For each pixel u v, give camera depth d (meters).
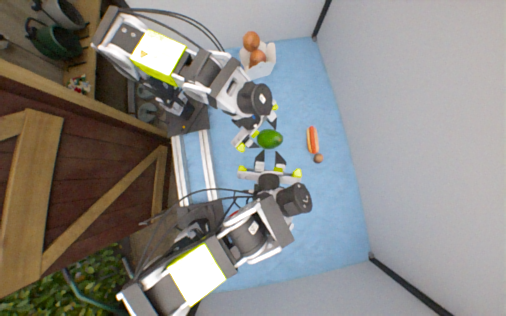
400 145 0.380
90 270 1.018
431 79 0.275
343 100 0.592
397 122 0.376
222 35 0.602
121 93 1.466
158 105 1.548
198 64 0.211
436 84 0.268
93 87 0.920
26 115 0.421
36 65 0.773
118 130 0.820
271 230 0.214
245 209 0.224
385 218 0.473
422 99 0.301
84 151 0.637
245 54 0.606
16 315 0.601
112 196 0.783
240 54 0.598
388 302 0.375
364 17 0.394
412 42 0.292
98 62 1.220
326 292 0.465
